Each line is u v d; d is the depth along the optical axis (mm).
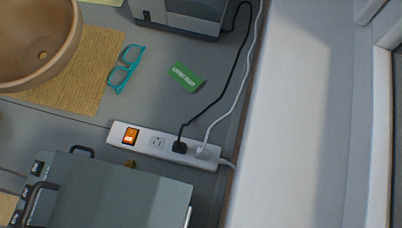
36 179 413
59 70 529
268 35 393
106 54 655
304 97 361
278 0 416
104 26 688
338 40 394
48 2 617
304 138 341
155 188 327
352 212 288
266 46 387
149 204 321
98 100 613
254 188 319
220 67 656
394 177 272
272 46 387
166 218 322
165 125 602
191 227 532
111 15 700
